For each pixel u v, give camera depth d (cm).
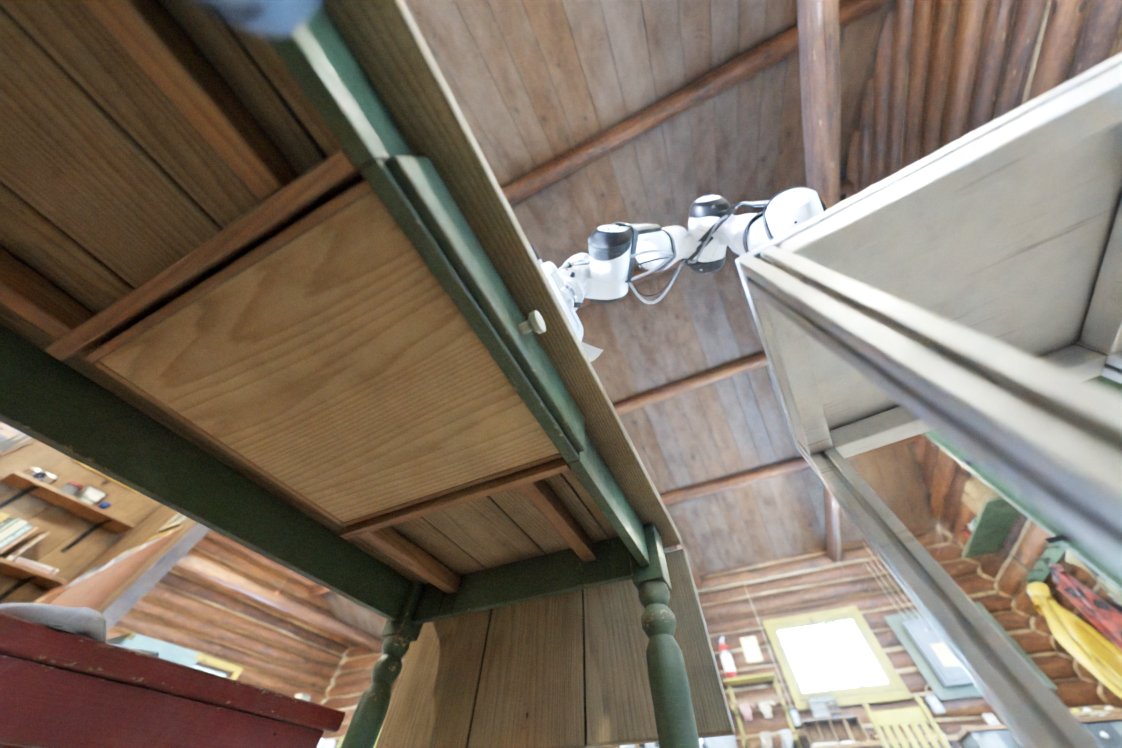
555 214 310.4
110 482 230.4
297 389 46.6
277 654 509.6
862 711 307.3
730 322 380.9
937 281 41.7
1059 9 156.7
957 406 17.2
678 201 321.0
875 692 310.8
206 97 31.9
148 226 42.2
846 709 312.0
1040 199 36.5
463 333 41.7
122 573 167.2
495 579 89.1
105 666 51.4
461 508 76.9
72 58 33.3
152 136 37.0
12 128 36.5
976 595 335.7
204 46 32.9
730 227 91.0
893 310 23.1
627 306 396.4
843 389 51.4
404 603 92.6
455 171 39.0
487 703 78.3
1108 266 39.8
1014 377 16.4
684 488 427.9
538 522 80.2
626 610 80.8
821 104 155.8
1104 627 229.3
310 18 28.4
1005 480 16.5
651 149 278.0
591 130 259.0
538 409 47.1
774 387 387.7
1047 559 262.2
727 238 92.4
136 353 43.2
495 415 49.5
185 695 57.7
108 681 51.9
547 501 68.7
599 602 84.7
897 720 240.5
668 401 412.1
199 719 58.7
